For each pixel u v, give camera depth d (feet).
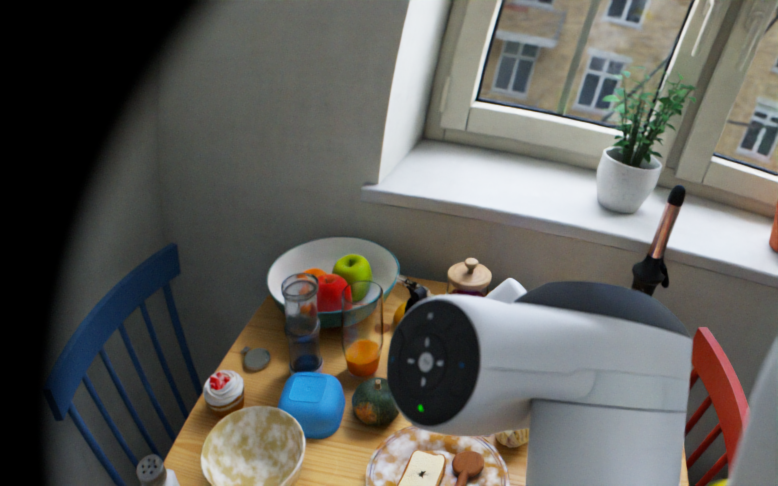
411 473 2.225
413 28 2.406
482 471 2.401
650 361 1.069
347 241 2.906
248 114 2.314
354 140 2.641
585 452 1.050
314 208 2.863
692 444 4.708
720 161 3.950
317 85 2.344
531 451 1.118
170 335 3.022
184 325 3.151
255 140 2.442
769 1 3.096
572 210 3.332
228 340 3.344
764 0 3.089
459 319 0.948
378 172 2.816
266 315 2.545
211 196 2.580
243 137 2.400
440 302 0.961
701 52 3.324
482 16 2.913
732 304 3.827
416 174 3.082
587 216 3.335
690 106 3.658
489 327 0.963
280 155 2.563
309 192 2.783
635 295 1.105
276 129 2.443
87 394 2.042
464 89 3.251
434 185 3.045
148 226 2.387
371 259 2.976
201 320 3.167
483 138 3.594
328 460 2.155
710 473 2.965
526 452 2.615
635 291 1.117
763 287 3.760
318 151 2.623
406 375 0.966
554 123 3.548
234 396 2.011
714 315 3.873
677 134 3.798
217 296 3.078
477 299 1.019
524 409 1.176
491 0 2.846
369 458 2.253
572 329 1.031
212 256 2.865
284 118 2.414
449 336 0.945
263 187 2.666
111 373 1.847
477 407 0.976
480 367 0.949
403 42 2.356
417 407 0.963
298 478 1.932
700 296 3.756
